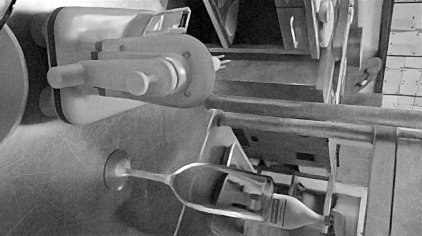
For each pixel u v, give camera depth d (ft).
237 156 3.174
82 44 1.198
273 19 8.027
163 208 2.130
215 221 2.891
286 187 13.406
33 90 1.244
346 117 2.164
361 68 9.744
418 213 1.955
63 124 1.379
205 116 2.537
